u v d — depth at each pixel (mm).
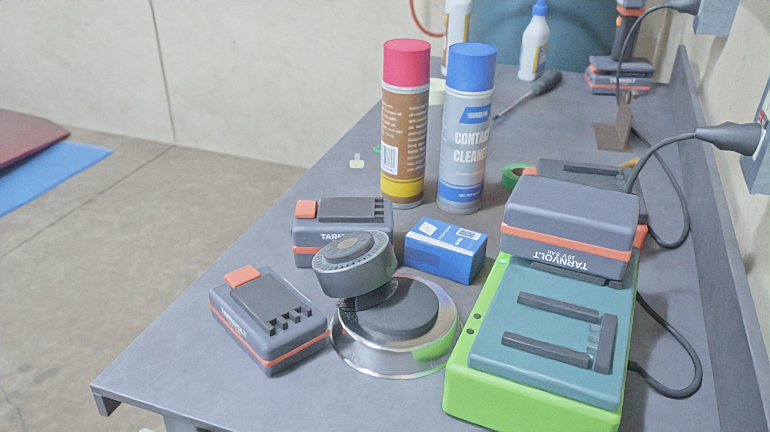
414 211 890
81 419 1666
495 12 1686
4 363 1840
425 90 812
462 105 797
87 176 2875
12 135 3073
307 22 2602
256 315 611
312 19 2588
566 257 601
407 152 846
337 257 619
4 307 2060
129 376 606
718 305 646
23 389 1754
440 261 741
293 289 663
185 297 713
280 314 613
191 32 2822
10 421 1656
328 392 593
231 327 637
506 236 618
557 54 1650
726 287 630
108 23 2956
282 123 2904
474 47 786
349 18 2530
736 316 579
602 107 1261
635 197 614
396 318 624
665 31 1991
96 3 2921
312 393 591
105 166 2966
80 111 3310
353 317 639
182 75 2961
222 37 2780
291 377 608
